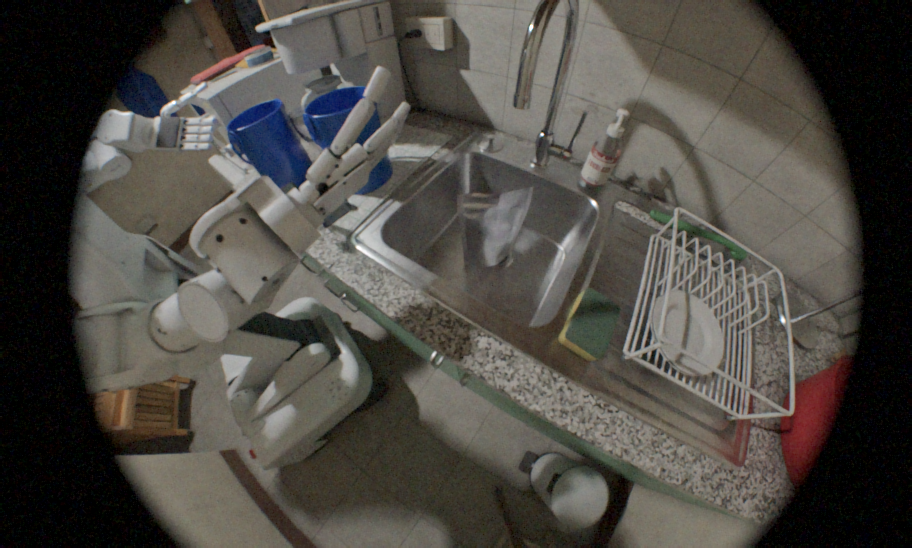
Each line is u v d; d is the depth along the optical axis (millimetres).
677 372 296
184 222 1494
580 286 391
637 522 634
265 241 216
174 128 347
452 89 608
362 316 1300
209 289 197
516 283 588
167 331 204
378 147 265
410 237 558
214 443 897
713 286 368
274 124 396
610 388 308
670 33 275
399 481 901
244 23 2799
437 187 558
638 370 325
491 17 411
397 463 941
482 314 368
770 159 299
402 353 1202
